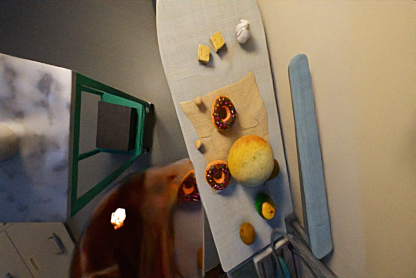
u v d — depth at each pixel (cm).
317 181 39.5
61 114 35.9
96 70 109.1
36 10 96.7
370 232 34.9
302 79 34.3
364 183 33.2
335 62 32.1
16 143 34.2
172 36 39.1
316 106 39.6
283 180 54.7
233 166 38.6
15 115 33.8
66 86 35.5
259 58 46.3
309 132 36.7
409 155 25.0
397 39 22.7
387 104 25.9
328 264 52.4
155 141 126.1
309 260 39.1
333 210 43.7
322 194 40.6
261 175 35.1
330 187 42.4
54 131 36.0
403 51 22.5
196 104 40.8
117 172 68.6
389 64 24.3
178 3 38.5
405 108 23.9
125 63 113.3
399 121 25.0
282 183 54.8
